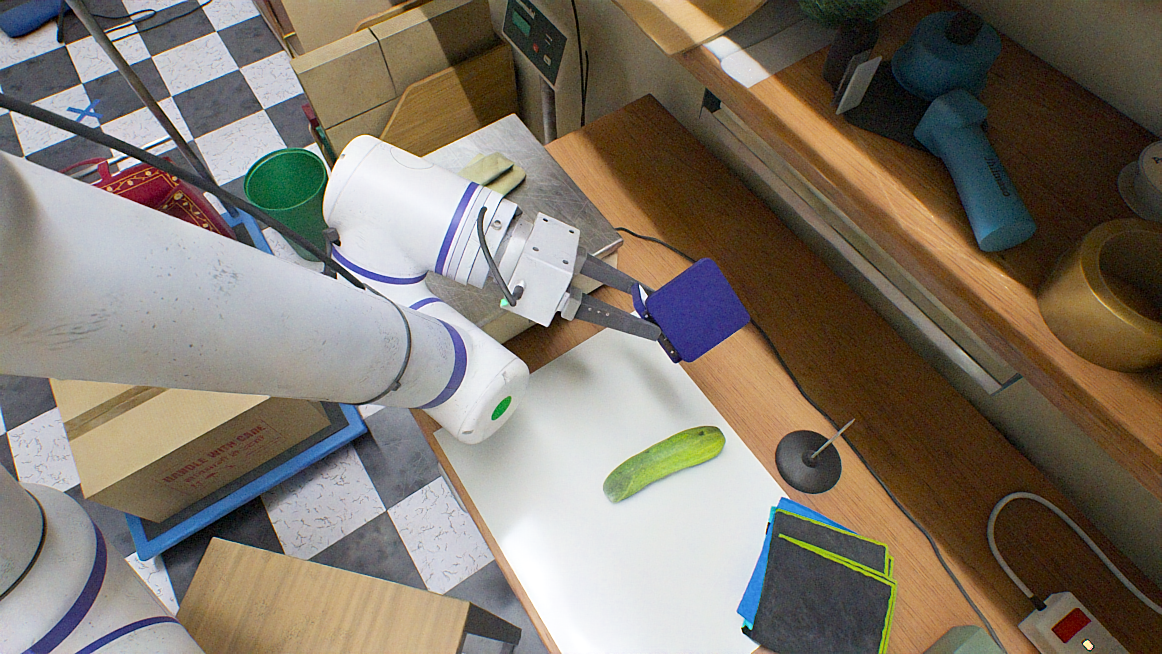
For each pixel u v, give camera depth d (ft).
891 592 2.404
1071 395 1.442
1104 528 2.672
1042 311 1.532
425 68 5.100
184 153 5.365
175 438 4.181
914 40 1.820
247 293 1.068
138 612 1.864
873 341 2.970
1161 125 1.786
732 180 3.433
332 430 5.017
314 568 2.623
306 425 4.844
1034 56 1.961
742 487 2.657
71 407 4.293
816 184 1.792
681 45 1.982
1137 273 1.555
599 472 2.694
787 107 1.874
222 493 4.796
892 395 2.843
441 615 2.533
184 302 0.948
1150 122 1.805
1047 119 1.838
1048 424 2.644
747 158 2.661
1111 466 2.489
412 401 1.747
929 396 2.839
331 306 1.294
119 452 4.141
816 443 2.703
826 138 1.815
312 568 2.623
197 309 0.971
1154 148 1.674
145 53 7.770
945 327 2.856
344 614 2.540
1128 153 1.774
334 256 2.059
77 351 0.843
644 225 3.300
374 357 1.442
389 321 1.512
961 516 2.594
